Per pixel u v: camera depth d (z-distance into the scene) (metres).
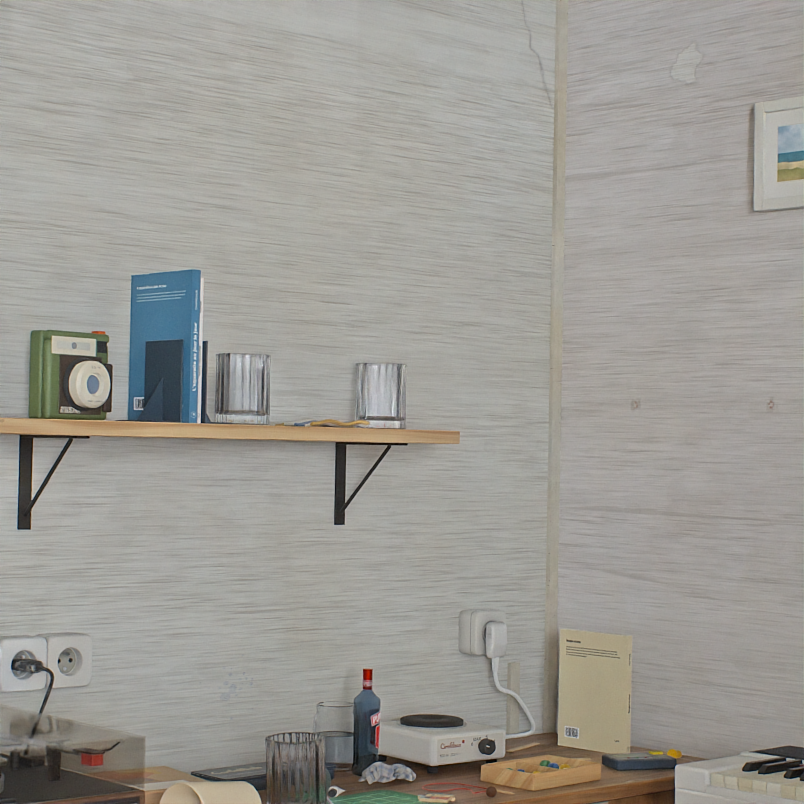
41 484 2.541
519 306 3.221
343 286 2.962
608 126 3.213
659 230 3.120
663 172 3.118
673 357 3.089
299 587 2.899
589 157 3.244
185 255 2.762
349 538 2.967
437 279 3.095
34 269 2.594
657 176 3.127
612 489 3.179
